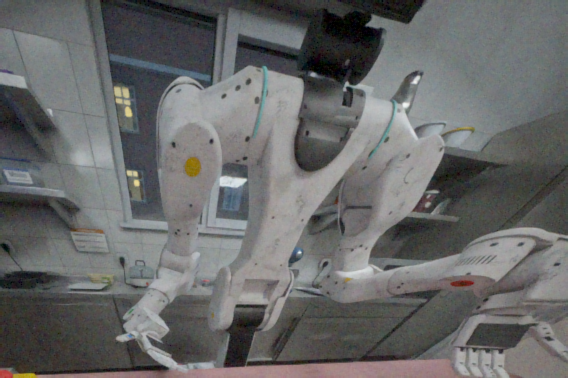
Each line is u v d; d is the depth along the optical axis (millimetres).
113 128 1021
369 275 542
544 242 293
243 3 817
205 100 285
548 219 1104
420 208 1244
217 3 810
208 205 1329
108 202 1135
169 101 295
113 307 1163
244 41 888
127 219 1326
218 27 850
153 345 416
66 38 749
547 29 888
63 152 966
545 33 895
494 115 1081
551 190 996
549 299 296
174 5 809
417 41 864
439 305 1534
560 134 960
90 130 926
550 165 991
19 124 885
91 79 823
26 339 1221
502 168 1124
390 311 1530
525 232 291
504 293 331
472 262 325
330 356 1905
